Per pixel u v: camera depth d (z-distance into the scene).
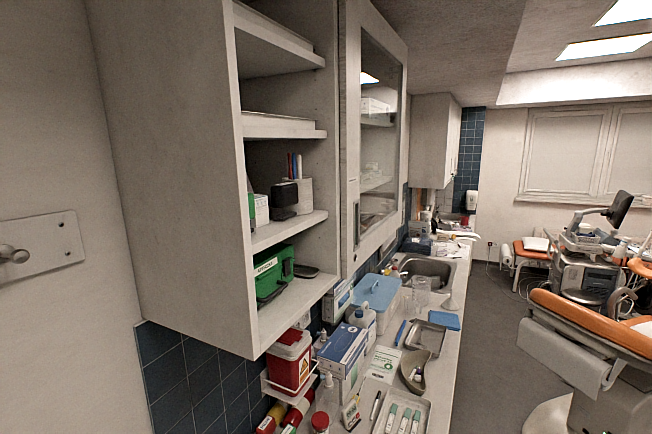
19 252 0.402
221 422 0.884
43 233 0.476
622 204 2.730
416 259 2.547
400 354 1.401
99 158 0.550
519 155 4.077
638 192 3.671
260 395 1.045
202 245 0.504
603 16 1.903
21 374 0.479
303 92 0.721
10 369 0.467
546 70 3.337
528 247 3.587
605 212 2.919
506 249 3.883
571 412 1.826
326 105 0.701
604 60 3.043
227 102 0.415
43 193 0.484
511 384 2.328
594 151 3.778
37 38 0.462
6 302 0.456
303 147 0.753
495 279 4.083
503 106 3.793
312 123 0.704
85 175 0.533
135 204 0.567
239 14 0.476
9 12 0.433
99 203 0.557
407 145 2.744
